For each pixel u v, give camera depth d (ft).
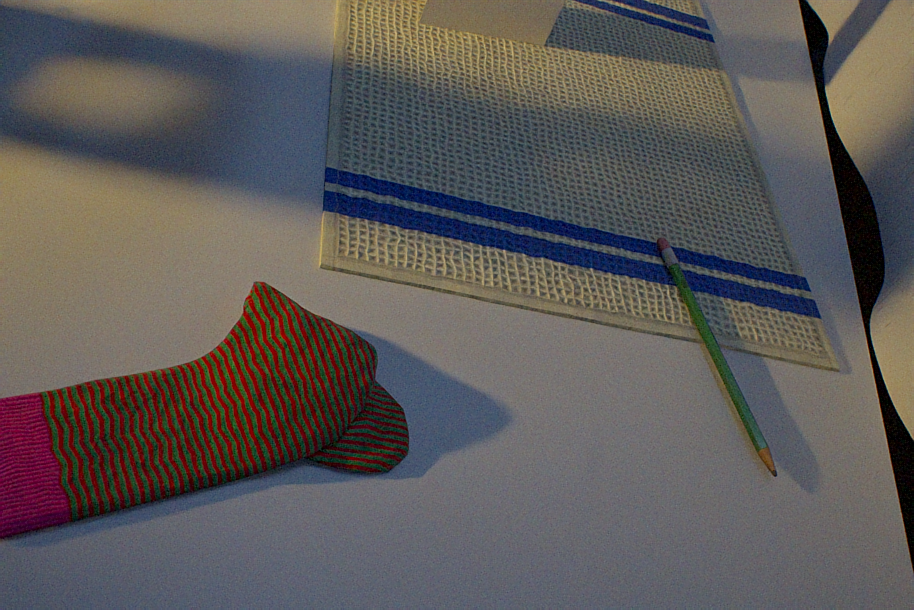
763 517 1.711
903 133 2.491
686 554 1.602
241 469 1.407
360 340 1.546
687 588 1.560
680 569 1.579
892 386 2.048
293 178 1.863
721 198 2.297
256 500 1.404
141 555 1.297
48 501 1.281
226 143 1.863
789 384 1.965
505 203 2.014
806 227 2.360
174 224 1.688
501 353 1.753
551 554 1.514
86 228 1.618
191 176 1.776
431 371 1.670
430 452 1.561
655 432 1.755
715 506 1.690
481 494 1.542
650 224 2.136
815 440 1.884
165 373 1.465
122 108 1.829
